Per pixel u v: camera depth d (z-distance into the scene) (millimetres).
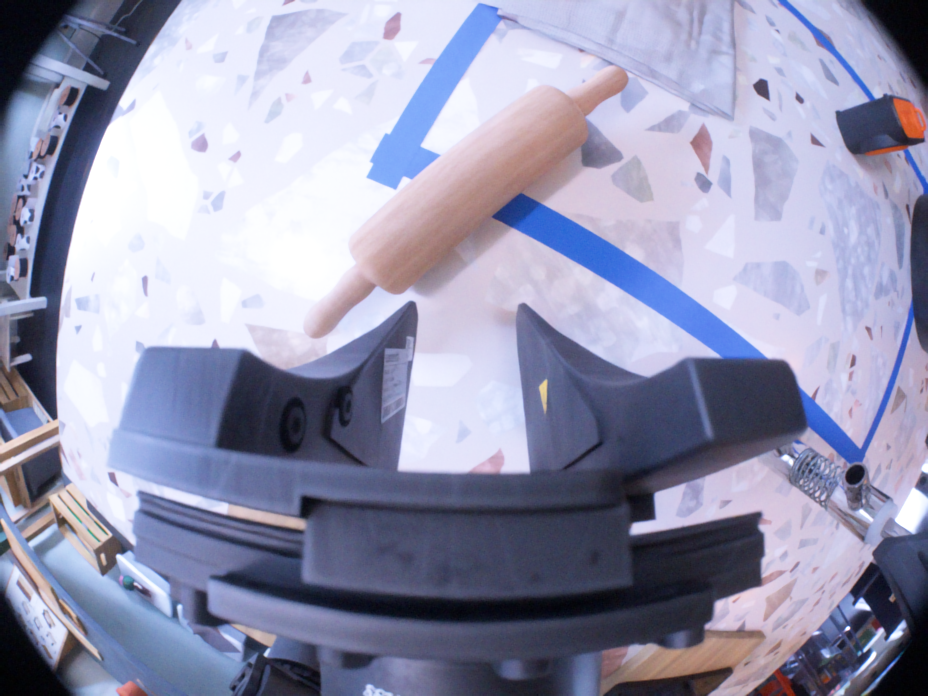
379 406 97
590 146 197
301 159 201
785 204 197
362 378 80
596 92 165
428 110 195
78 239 208
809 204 195
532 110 157
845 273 204
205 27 174
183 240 210
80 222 205
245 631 264
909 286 200
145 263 213
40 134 800
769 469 236
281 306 218
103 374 232
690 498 240
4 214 803
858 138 158
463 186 165
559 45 184
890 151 133
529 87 191
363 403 82
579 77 188
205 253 212
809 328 214
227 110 192
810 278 207
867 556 272
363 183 204
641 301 214
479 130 166
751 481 238
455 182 165
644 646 276
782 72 173
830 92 170
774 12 157
